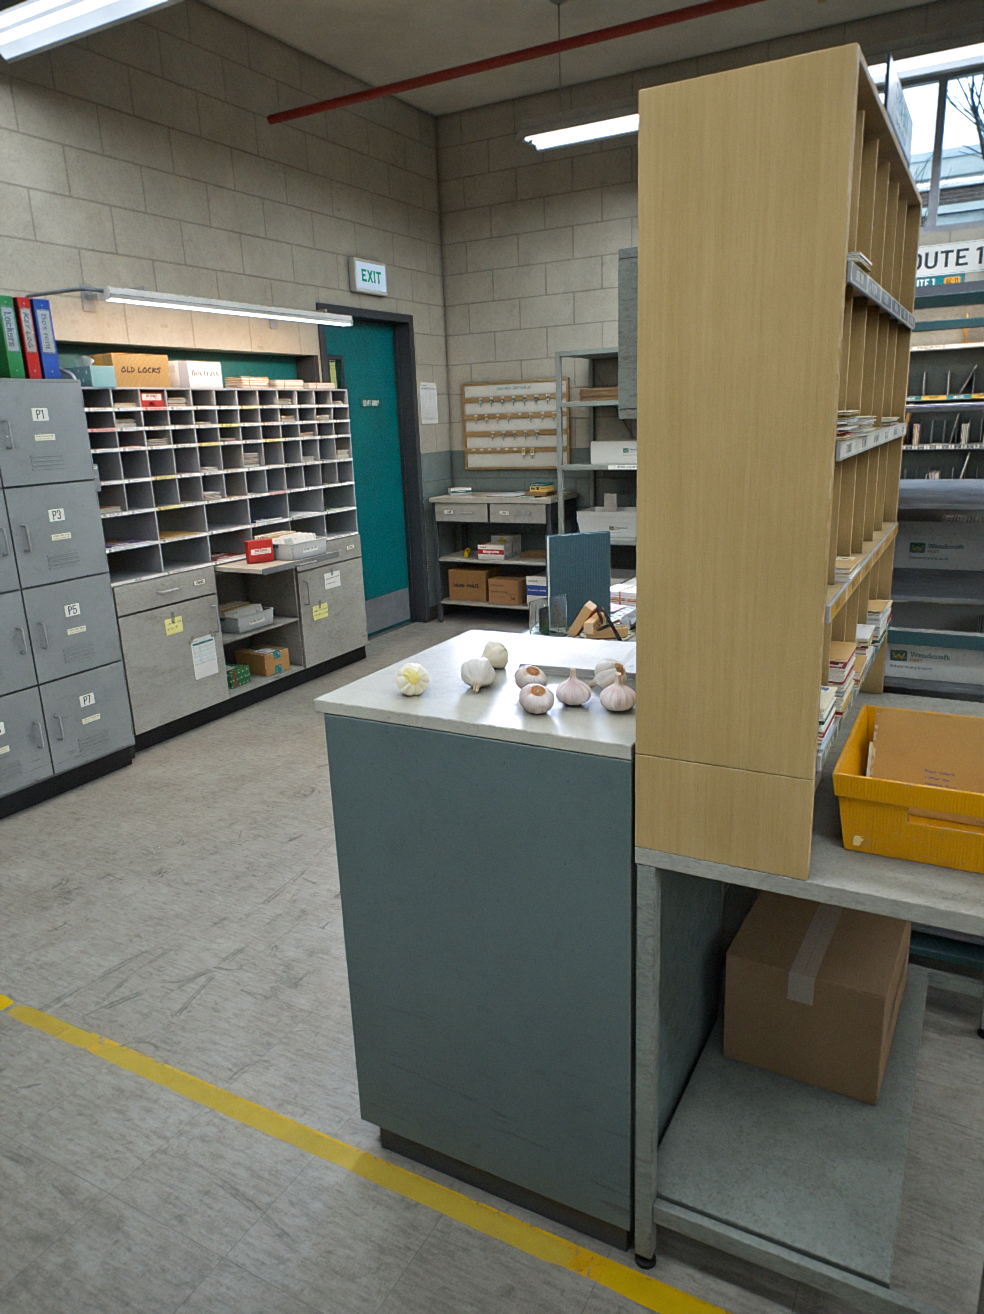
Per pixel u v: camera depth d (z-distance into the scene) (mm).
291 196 4927
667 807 1310
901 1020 1936
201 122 4345
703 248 1096
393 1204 1698
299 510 5154
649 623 1252
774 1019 1769
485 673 1599
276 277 4885
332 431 5084
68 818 3458
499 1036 1587
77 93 3768
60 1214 1706
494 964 1550
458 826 1513
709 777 1266
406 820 1566
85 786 3764
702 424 1149
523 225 5932
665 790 1305
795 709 1183
